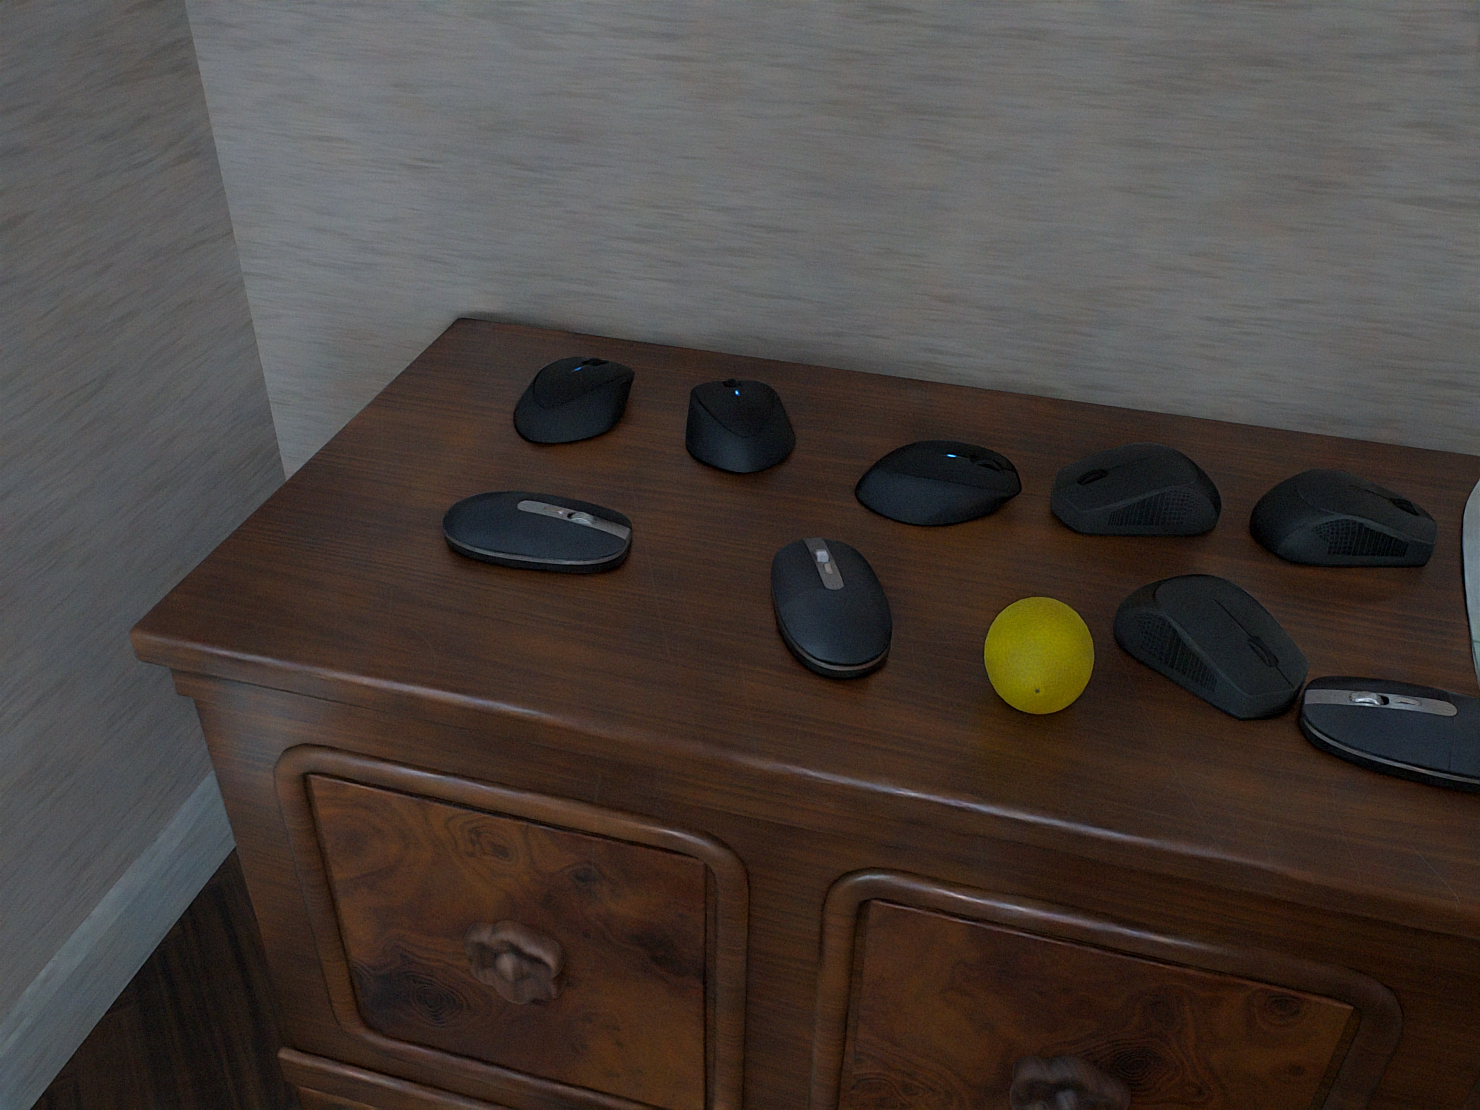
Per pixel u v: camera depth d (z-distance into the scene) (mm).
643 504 822
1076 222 911
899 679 688
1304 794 623
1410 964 624
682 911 743
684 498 828
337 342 1138
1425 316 883
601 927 771
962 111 891
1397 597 752
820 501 827
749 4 890
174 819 1153
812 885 706
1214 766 637
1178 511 788
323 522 801
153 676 1097
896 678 688
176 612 727
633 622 724
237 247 1112
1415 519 775
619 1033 825
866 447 883
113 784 1070
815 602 699
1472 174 828
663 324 1042
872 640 683
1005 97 878
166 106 1000
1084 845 611
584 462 862
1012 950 687
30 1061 1010
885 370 1012
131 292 996
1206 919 643
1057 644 632
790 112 923
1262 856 592
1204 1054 691
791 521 808
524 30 942
